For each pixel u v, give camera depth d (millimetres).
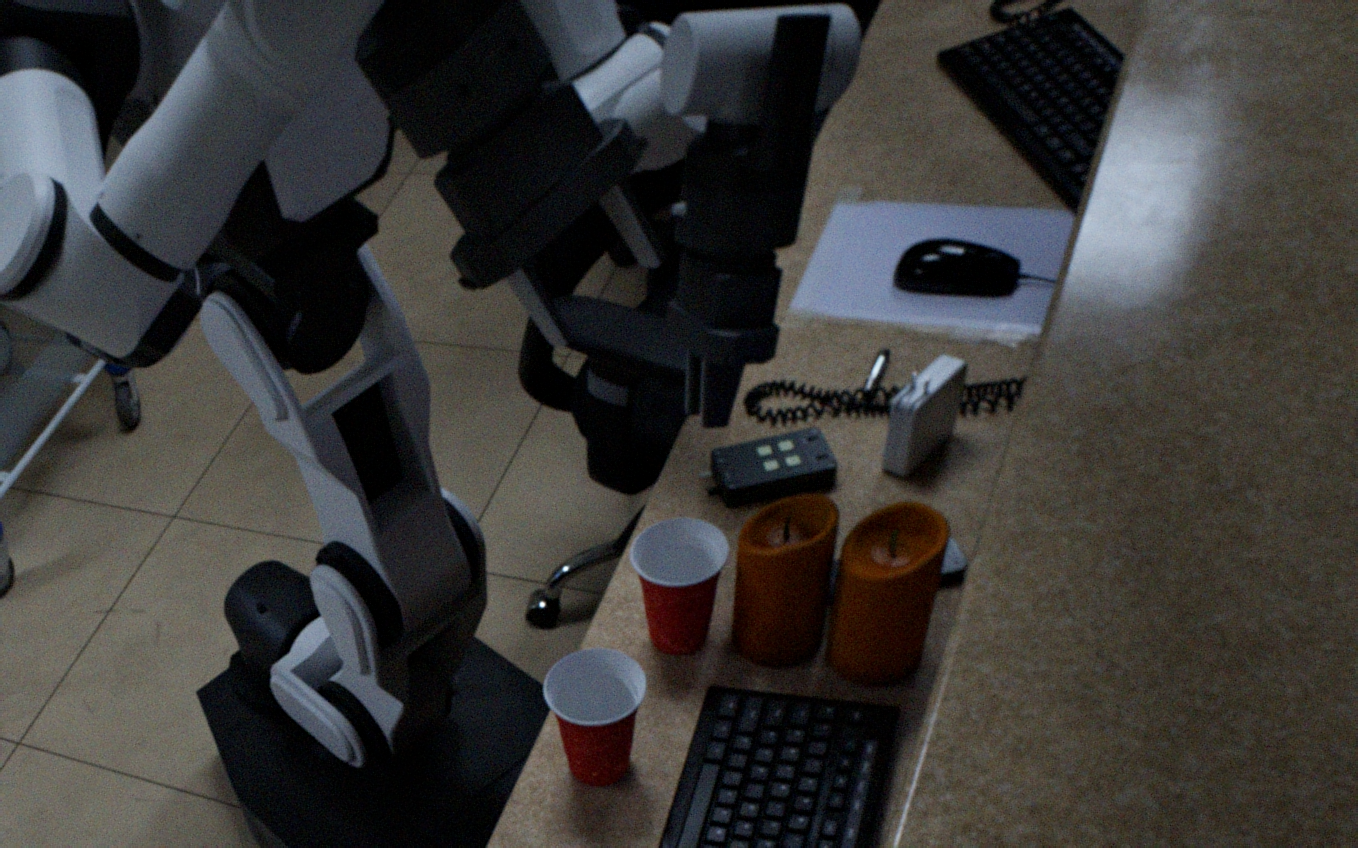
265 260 1283
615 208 809
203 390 2936
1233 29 916
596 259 1915
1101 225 837
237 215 1184
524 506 2482
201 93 757
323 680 1990
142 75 1051
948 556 1193
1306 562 662
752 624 1161
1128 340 776
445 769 1968
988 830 622
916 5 1735
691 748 1145
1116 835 605
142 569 2645
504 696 2019
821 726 1113
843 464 1308
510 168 768
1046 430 752
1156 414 739
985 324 1369
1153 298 790
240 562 2586
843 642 1134
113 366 2817
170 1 993
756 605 1140
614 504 2428
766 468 1294
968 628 689
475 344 2794
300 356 1374
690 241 1009
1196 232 813
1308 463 696
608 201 811
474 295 2892
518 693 2016
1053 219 1435
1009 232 1440
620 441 1762
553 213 780
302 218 1202
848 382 1371
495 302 2859
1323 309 753
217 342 1406
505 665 2054
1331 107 847
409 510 1502
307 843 1952
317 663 1959
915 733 1115
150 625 2547
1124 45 1579
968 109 1582
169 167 776
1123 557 690
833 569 1217
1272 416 719
